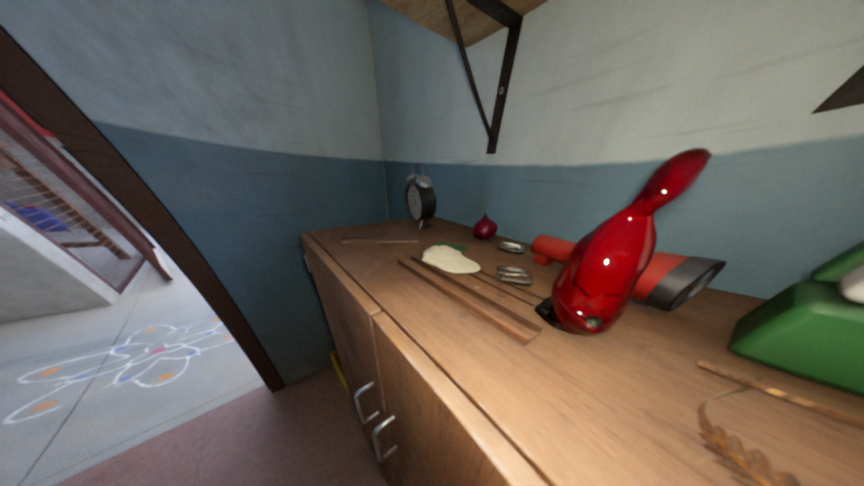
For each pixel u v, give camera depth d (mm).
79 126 525
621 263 181
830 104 259
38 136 1926
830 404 184
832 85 260
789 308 193
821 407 163
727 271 318
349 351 488
